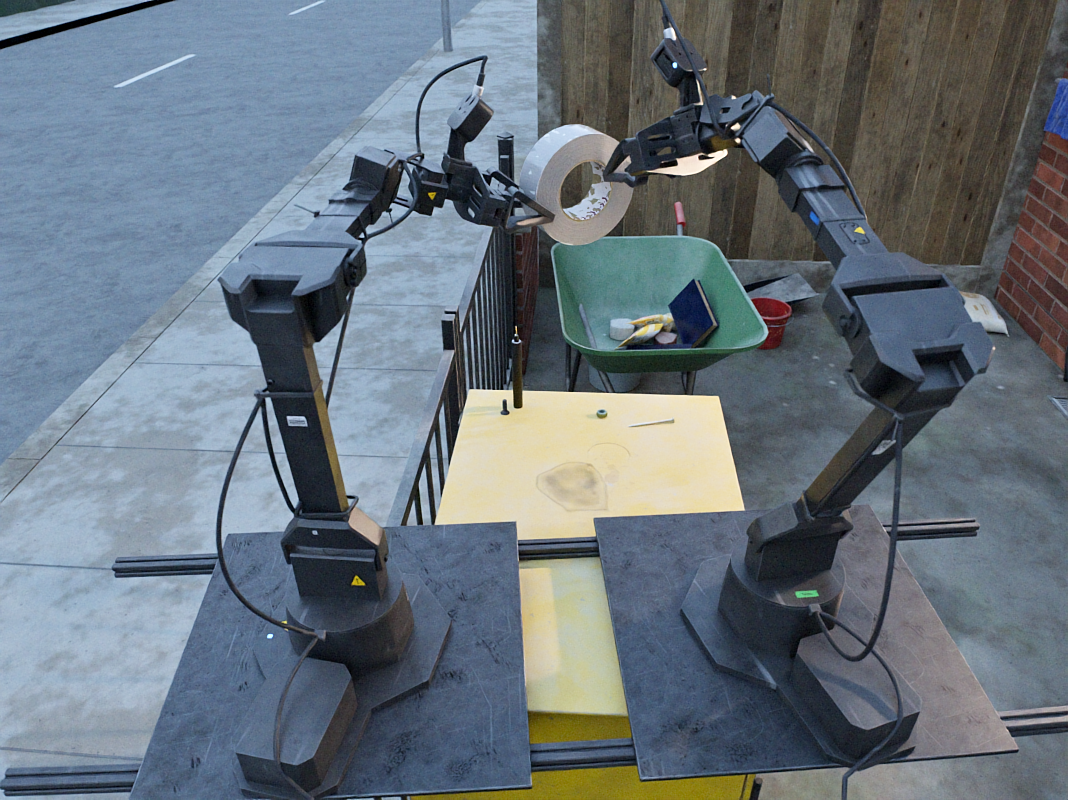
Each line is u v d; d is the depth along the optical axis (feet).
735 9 10.629
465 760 2.546
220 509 2.228
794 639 2.788
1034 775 5.797
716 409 4.404
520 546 3.404
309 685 2.576
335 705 2.512
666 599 3.121
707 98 2.739
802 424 9.659
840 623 2.671
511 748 2.581
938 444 9.298
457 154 3.160
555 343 11.385
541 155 3.275
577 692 2.865
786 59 10.940
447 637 2.968
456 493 3.809
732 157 11.724
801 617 2.746
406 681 2.767
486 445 4.133
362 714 2.656
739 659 2.838
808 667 2.625
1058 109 10.403
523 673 2.830
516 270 9.816
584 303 9.638
